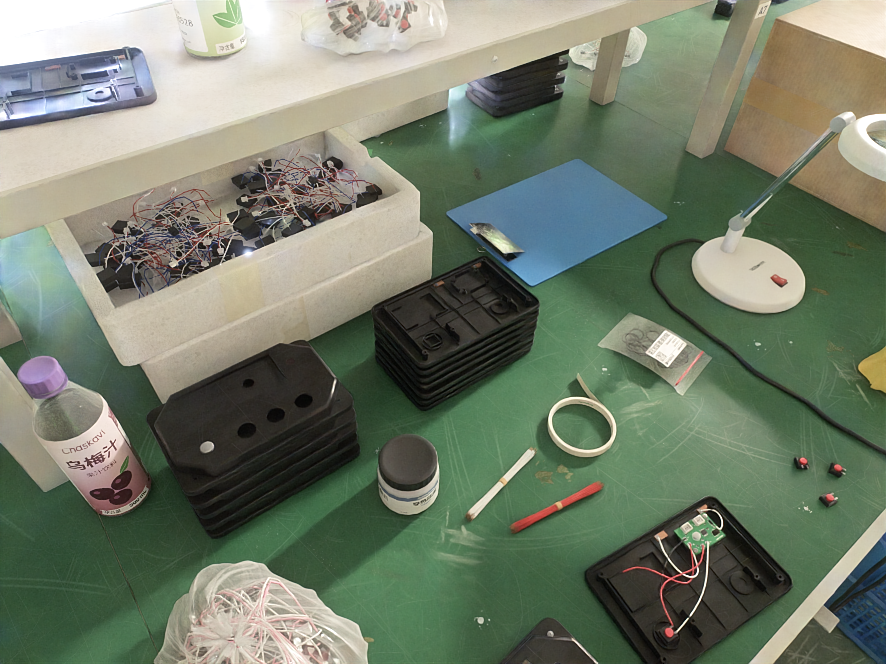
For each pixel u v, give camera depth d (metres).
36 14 3.488
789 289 0.938
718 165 1.207
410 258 0.896
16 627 0.606
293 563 0.656
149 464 0.732
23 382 0.540
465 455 0.751
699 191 1.145
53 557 0.654
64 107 0.578
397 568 0.655
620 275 0.981
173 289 0.699
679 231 1.061
